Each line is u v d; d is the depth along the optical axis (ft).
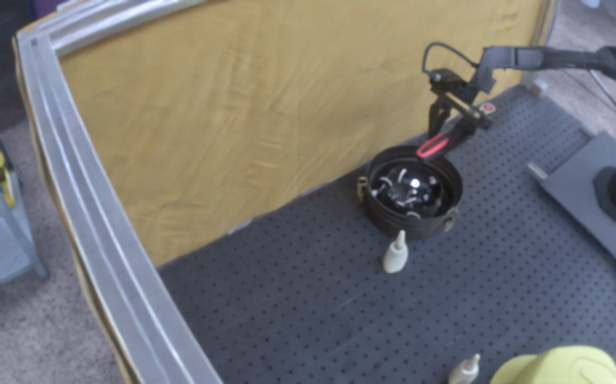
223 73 2.519
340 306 3.024
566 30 10.812
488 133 4.130
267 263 3.226
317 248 3.314
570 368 2.155
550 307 2.989
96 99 2.142
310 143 3.332
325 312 2.994
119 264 1.013
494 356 2.773
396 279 3.159
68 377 5.020
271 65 2.662
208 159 2.832
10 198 6.117
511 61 2.874
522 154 3.969
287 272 3.183
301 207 3.547
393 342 2.858
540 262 3.238
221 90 2.582
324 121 3.262
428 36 3.333
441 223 3.276
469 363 2.451
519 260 3.254
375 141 3.767
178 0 1.917
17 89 8.769
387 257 3.081
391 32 3.072
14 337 5.260
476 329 2.906
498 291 3.090
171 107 2.439
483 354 2.787
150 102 2.345
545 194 3.670
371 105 3.436
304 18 2.596
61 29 1.664
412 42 3.276
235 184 3.141
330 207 3.553
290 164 3.326
